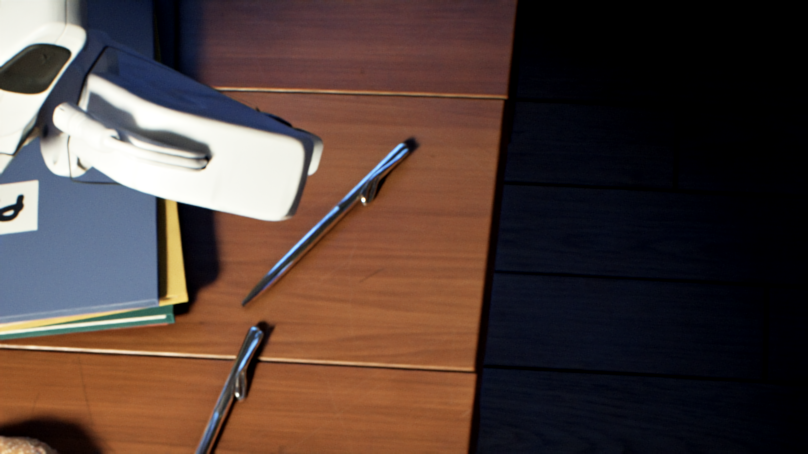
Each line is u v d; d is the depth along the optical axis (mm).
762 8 2207
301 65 1230
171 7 1248
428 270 1136
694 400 1951
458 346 1106
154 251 1130
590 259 2055
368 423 1088
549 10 2243
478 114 1192
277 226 1166
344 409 1094
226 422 1100
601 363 1987
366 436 1083
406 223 1155
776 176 2081
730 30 2196
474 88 1203
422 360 1104
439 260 1139
